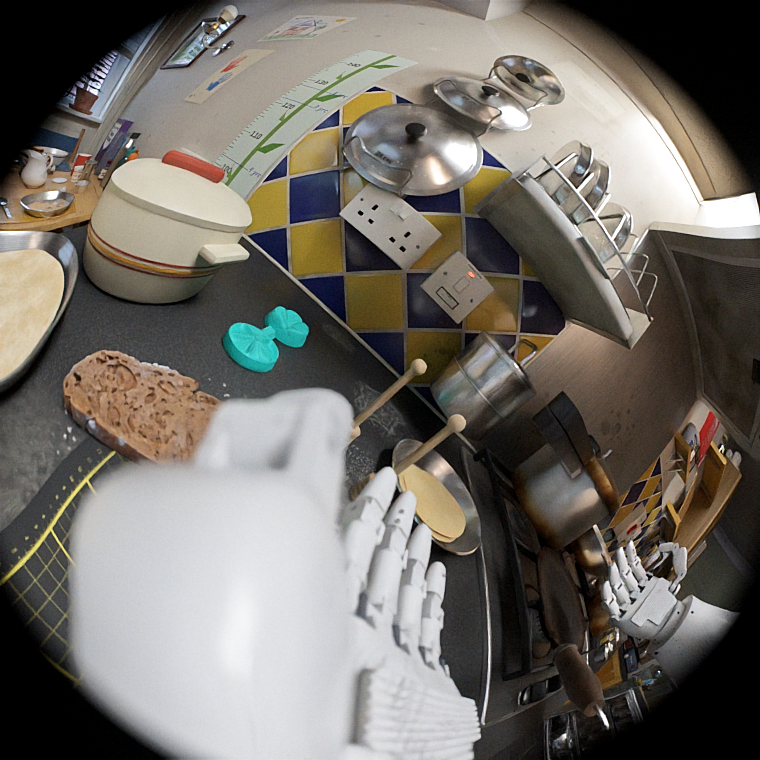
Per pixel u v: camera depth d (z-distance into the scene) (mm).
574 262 251
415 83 286
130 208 99
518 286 433
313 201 421
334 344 417
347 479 235
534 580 325
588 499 303
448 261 407
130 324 152
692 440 383
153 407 122
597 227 271
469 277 411
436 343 494
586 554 384
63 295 84
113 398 100
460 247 424
